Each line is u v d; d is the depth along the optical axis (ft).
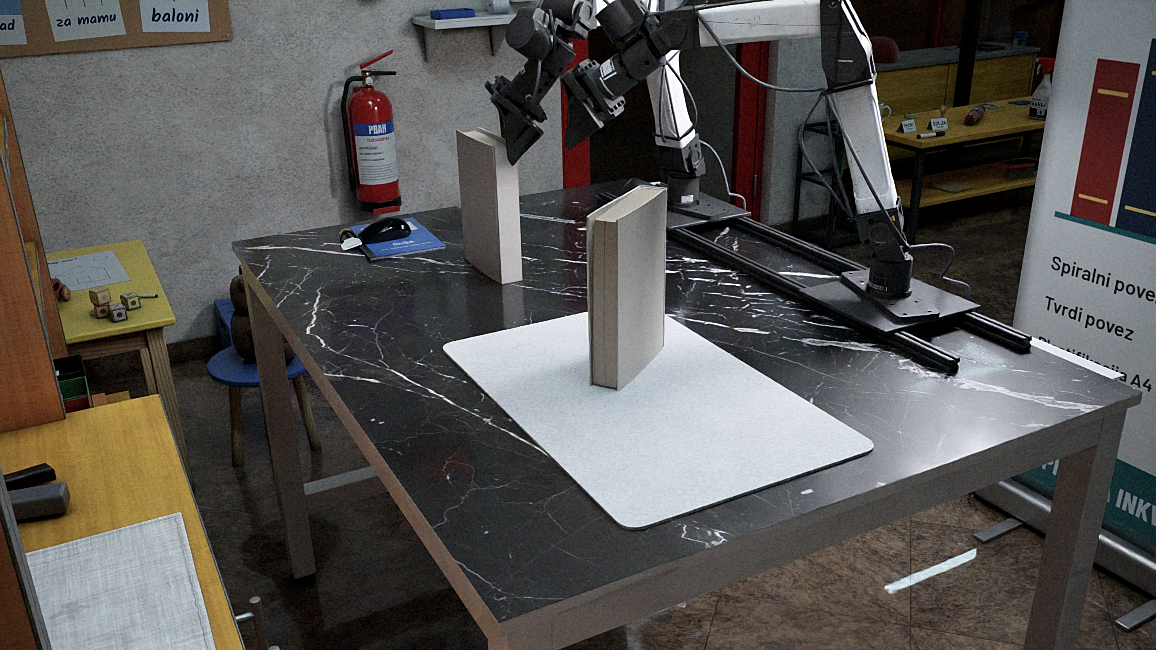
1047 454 4.233
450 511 3.611
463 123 11.693
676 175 6.597
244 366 8.588
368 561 7.662
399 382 4.579
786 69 13.644
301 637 6.885
